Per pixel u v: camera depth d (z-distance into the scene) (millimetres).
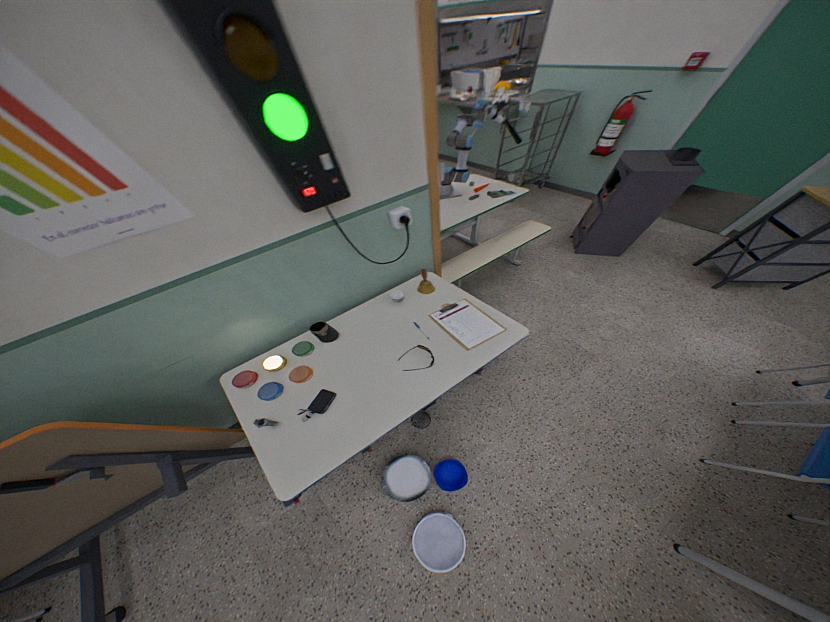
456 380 940
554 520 1165
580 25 2021
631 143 2311
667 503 1170
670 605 980
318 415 899
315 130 573
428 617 1011
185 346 889
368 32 547
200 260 703
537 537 1133
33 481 651
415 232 1125
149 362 855
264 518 1259
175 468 869
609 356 1656
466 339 1046
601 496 1206
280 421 896
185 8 370
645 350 1662
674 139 2101
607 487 1226
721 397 1441
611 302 1936
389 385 949
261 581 1116
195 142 524
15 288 536
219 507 1304
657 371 1567
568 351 1703
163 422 1126
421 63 644
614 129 2215
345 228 897
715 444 1301
